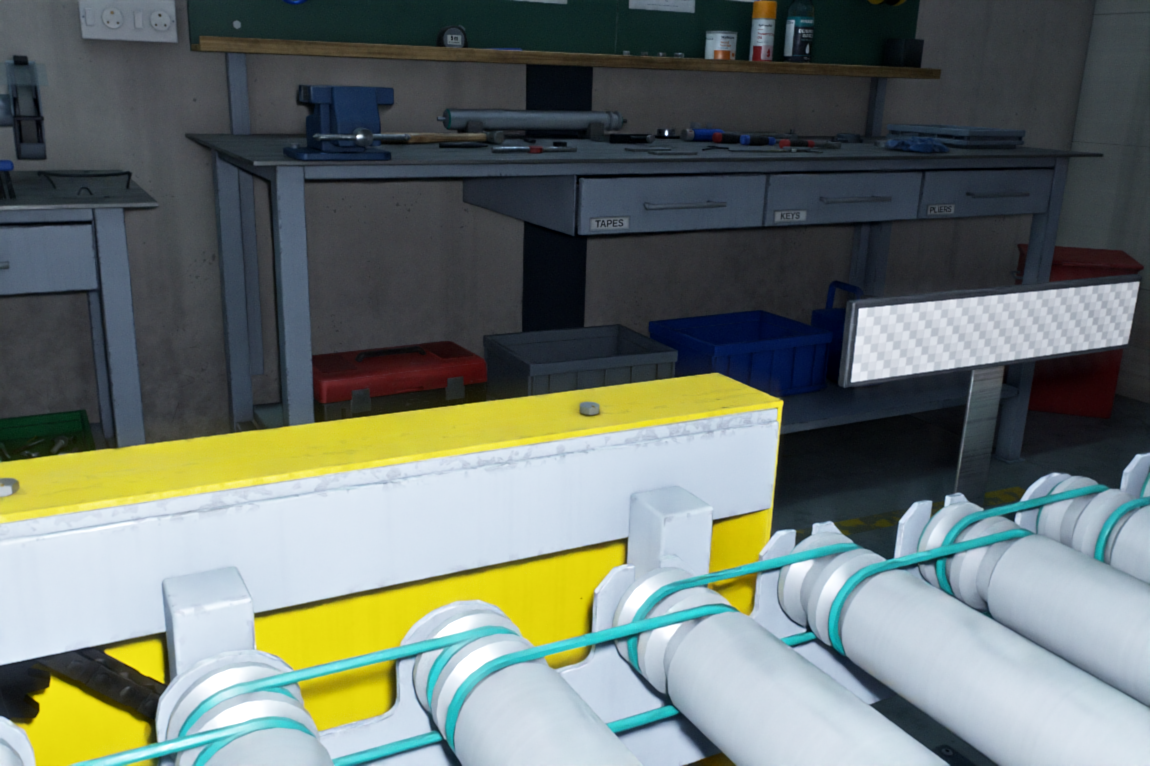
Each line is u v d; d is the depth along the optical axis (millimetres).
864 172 2464
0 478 411
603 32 2741
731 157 2200
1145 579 546
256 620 511
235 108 2382
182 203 2419
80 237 1827
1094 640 468
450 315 2814
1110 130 3648
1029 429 3311
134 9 2230
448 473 468
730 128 3077
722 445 540
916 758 346
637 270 3058
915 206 2567
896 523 2563
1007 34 3497
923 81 3379
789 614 516
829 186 2422
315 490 443
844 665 570
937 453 3066
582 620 608
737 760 395
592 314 3026
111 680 435
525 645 414
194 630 397
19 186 1968
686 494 519
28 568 394
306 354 1941
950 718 423
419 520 468
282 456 456
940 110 3448
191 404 2553
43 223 2179
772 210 2363
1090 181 3735
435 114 2645
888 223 3362
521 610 585
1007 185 2699
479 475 476
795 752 365
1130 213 3615
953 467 2957
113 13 2213
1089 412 3450
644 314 3111
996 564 518
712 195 2274
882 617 457
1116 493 581
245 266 2487
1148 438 3262
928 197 2579
